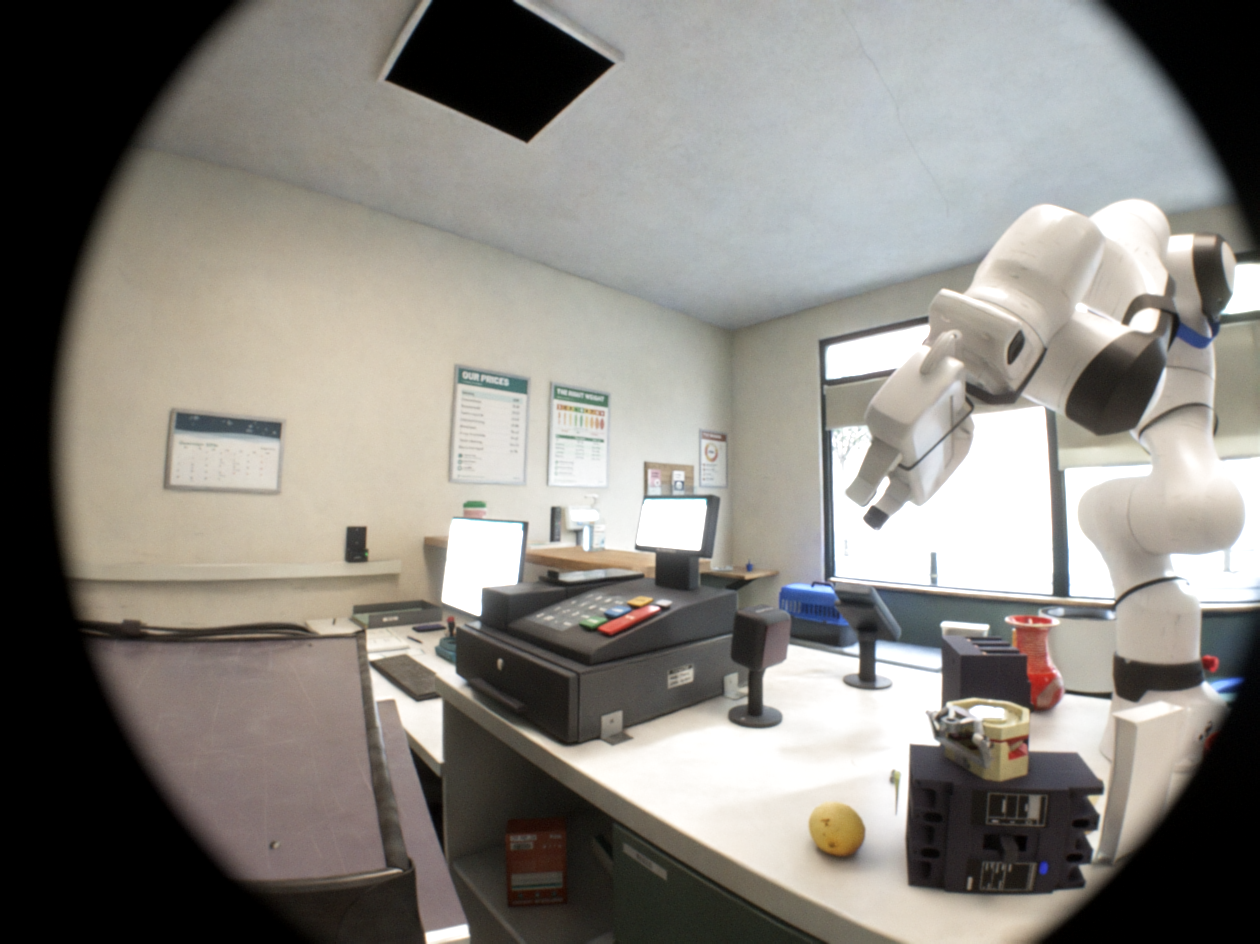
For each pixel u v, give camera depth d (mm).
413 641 1967
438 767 1028
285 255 2247
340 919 245
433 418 2686
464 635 1010
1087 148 1938
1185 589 611
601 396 3429
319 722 478
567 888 952
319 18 1392
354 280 2457
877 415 363
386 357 2545
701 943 505
